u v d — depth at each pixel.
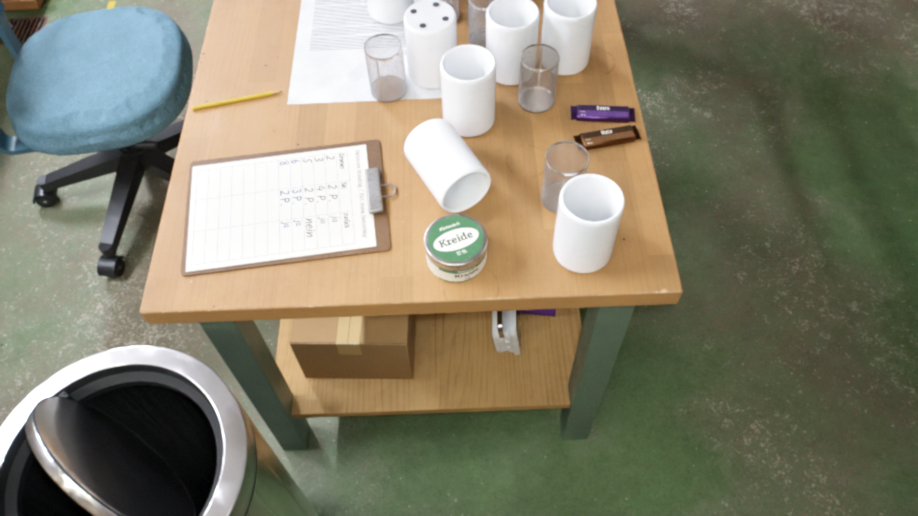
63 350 1.896
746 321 1.898
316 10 1.443
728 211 2.093
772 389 1.793
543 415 1.771
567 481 1.682
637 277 1.089
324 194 1.183
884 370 1.813
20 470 0.972
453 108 1.198
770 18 2.547
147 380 1.041
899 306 1.911
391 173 1.210
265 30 1.415
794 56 2.439
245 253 1.124
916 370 1.810
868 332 1.871
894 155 2.194
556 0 1.278
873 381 1.797
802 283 1.956
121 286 2.000
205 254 1.124
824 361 1.830
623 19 2.559
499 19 1.284
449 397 1.597
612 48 1.364
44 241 2.090
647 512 1.639
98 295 1.986
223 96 1.318
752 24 2.531
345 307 1.080
